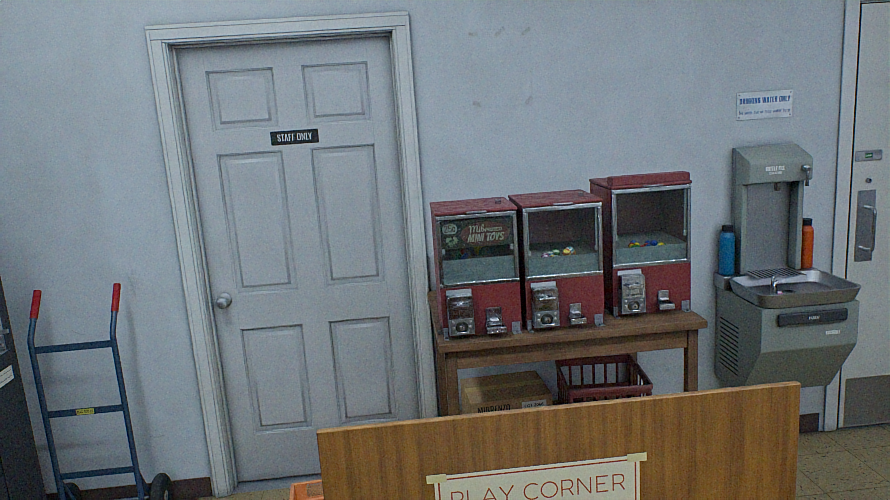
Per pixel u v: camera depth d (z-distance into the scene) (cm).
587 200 239.6
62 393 303.4
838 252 321.3
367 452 133.7
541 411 135.2
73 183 285.9
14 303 293.6
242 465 326.8
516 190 303.1
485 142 297.7
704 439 139.7
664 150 305.4
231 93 292.6
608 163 304.4
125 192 288.5
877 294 327.9
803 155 297.2
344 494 135.1
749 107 304.6
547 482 138.4
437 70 289.7
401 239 311.6
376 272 314.1
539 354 245.7
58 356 299.9
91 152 284.0
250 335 315.3
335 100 297.0
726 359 315.8
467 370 318.2
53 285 293.6
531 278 243.7
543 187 303.9
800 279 310.3
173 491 316.9
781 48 300.9
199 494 318.3
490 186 301.7
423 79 290.0
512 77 293.1
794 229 310.4
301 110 296.4
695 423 138.8
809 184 314.7
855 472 303.6
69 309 296.2
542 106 296.7
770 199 311.4
